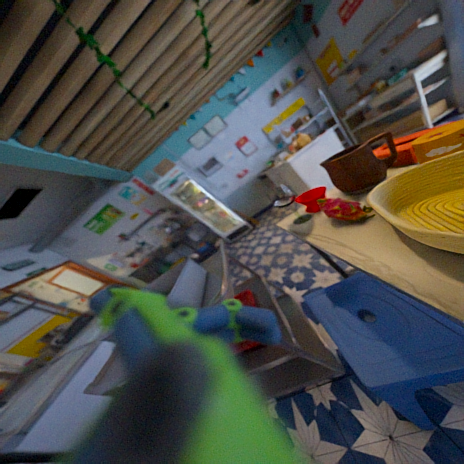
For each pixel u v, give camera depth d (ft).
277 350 1.406
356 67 5.683
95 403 2.949
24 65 3.292
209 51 4.388
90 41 2.696
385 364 0.968
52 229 8.553
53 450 2.343
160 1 3.170
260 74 6.858
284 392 1.702
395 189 0.974
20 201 6.201
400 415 1.392
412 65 4.920
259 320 0.254
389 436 1.344
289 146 6.288
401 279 0.664
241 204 9.713
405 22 4.368
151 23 3.298
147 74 4.315
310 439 1.588
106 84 3.730
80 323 7.097
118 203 8.979
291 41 6.453
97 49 2.861
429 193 0.909
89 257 10.535
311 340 1.988
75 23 2.636
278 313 1.659
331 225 1.294
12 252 8.480
